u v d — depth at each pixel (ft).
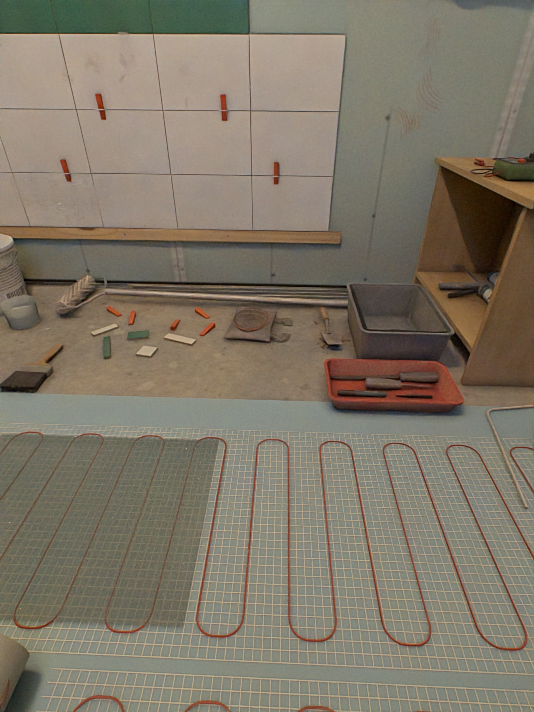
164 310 4.964
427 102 4.282
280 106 4.319
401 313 4.713
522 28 3.905
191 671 1.883
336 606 2.122
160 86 4.255
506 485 2.782
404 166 4.649
